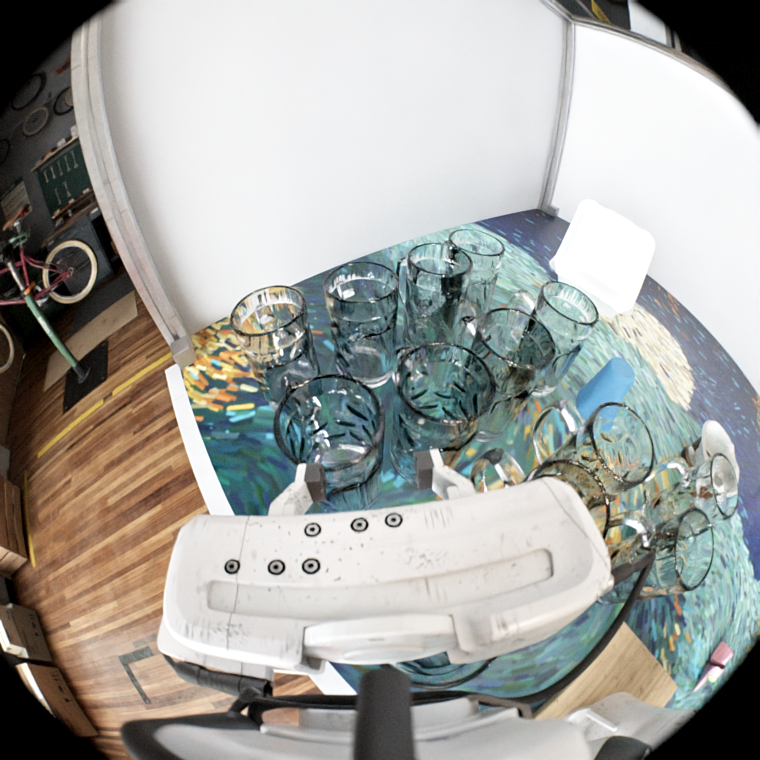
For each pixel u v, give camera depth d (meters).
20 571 0.571
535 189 0.857
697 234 0.459
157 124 0.233
